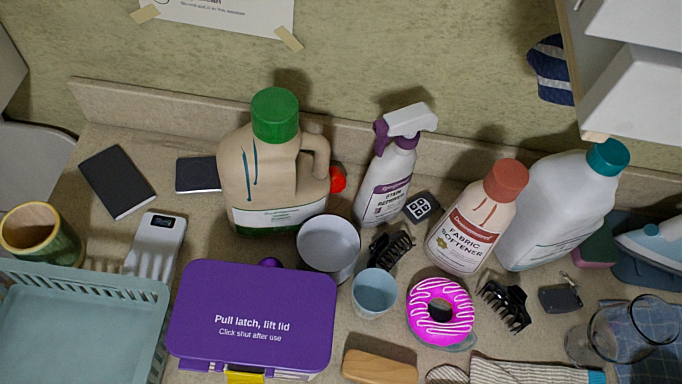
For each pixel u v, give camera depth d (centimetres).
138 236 72.0
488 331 71.6
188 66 71.3
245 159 59.2
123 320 66.6
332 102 74.4
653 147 73.9
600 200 60.7
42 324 65.2
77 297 67.2
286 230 74.1
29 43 70.9
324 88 71.9
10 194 104.6
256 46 66.4
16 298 66.4
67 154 90.1
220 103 75.8
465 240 66.9
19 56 72.5
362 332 69.6
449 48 62.6
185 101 75.5
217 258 73.1
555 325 73.1
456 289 70.9
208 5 61.0
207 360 53.6
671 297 77.6
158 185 78.5
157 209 76.3
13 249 60.3
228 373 53.2
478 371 66.9
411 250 77.2
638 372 70.5
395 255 75.8
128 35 67.4
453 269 73.8
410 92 70.4
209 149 83.1
